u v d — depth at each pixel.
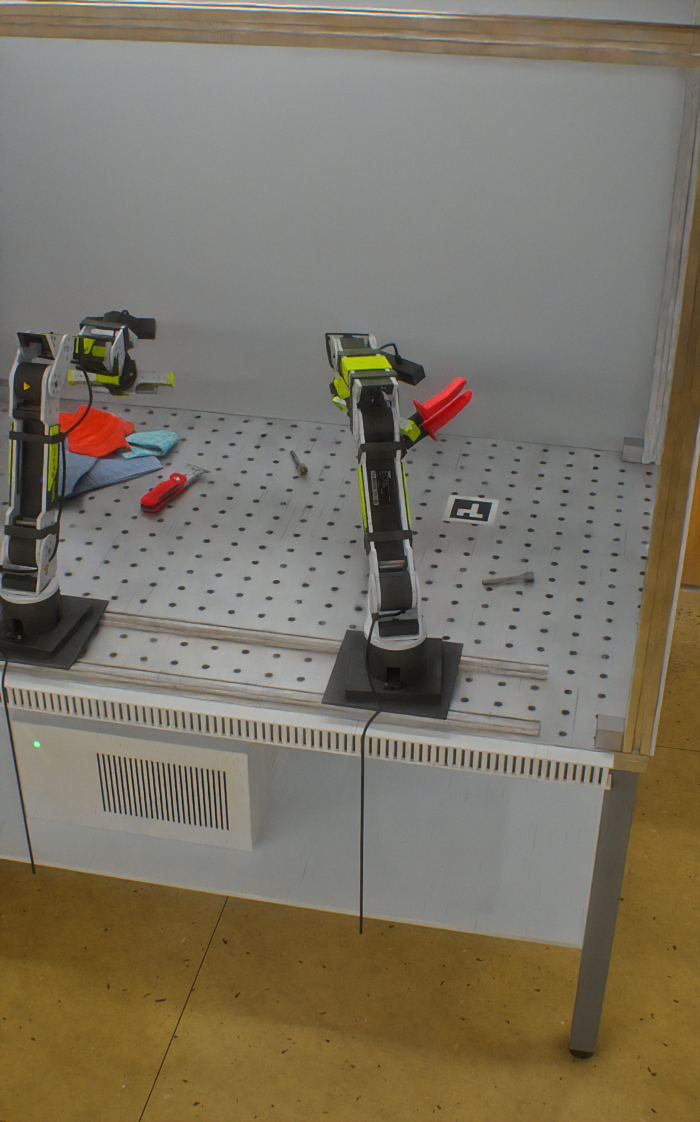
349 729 2.132
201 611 2.384
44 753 2.551
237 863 2.549
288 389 2.920
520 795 2.694
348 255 2.738
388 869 2.535
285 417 2.956
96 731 2.501
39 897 2.795
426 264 2.714
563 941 2.389
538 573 2.474
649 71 2.438
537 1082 2.426
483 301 2.730
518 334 2.751
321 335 2.840
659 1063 2.455
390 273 2.740
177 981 2.619
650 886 2.810
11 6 1.680
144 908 2.771
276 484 2.735
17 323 2.971
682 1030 2.514
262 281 2.805
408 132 2.586
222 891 2.495
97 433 2.880
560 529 2.594
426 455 2.827
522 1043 2.496
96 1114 2.376
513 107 2.522
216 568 2.493
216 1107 2.388
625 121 2.493
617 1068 2.448
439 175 2.617
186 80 2.620
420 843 2.589
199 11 1.638
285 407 2.944
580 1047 2.452
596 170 2.550
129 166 2.734
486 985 2.607
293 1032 2.521
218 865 2.545
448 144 2.582
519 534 2.580
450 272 2.713
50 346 2.166
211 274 2.819
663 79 2.440
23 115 2.722
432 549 2.540
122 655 2.283
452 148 2.585
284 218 2.725
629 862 2.867
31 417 2.176
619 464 2.794
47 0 1.693
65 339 2.194
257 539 2.571
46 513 2.225
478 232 2.659
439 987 2.604
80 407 2.889
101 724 2.517
